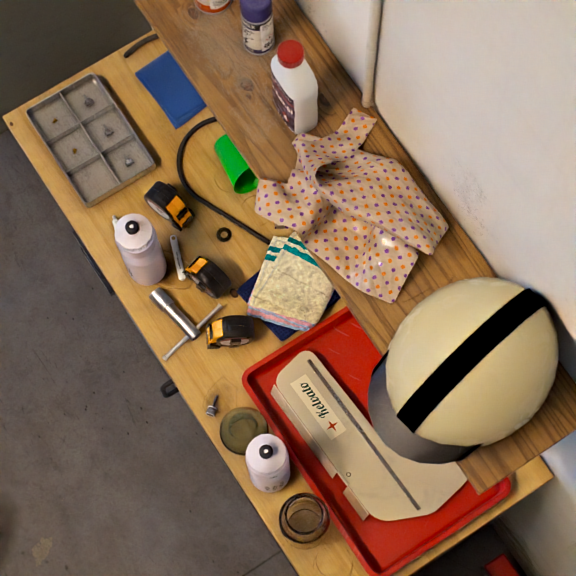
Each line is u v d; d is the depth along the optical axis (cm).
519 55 153.9
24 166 358.7
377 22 188.9
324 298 252.9
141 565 328.3
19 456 335.8
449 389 183.6
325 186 203.5
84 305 347.5
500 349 183.8
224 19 221.0
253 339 250.1
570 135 153.9
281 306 251.5
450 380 183.5
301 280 253.8
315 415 245.8
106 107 265.6
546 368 188.1
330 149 211.7
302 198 207.6
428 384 184.7
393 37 189.5
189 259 259.1
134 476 334.7
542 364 187.4
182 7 221.5
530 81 155.3
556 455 239.5
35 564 328.1
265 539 330.4
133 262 243.7
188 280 257.9
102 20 341.5
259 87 217.4
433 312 188.6
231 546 329.9
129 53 270.5
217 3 218.0
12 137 361.1
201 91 217.1
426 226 204.7
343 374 252.4
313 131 215.3
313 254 209.3
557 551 282.9
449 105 184.8
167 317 255.7
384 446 245.7
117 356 343.6
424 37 178.3
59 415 339.0
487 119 174.7
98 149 265.2
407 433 191.3
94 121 267.0
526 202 179.4
